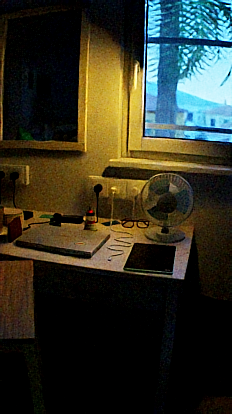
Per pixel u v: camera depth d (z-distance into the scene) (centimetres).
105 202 176.4
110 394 160.5
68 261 128.2
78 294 129.0
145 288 122.3
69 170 176.5
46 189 181.9
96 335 196.3
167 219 152.0
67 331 200.3
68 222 167.9
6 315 92.0
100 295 122.5
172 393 161.5
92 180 171.2
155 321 186.8
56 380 167.8
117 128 166.0
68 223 168.1
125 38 159.4
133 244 143.4
